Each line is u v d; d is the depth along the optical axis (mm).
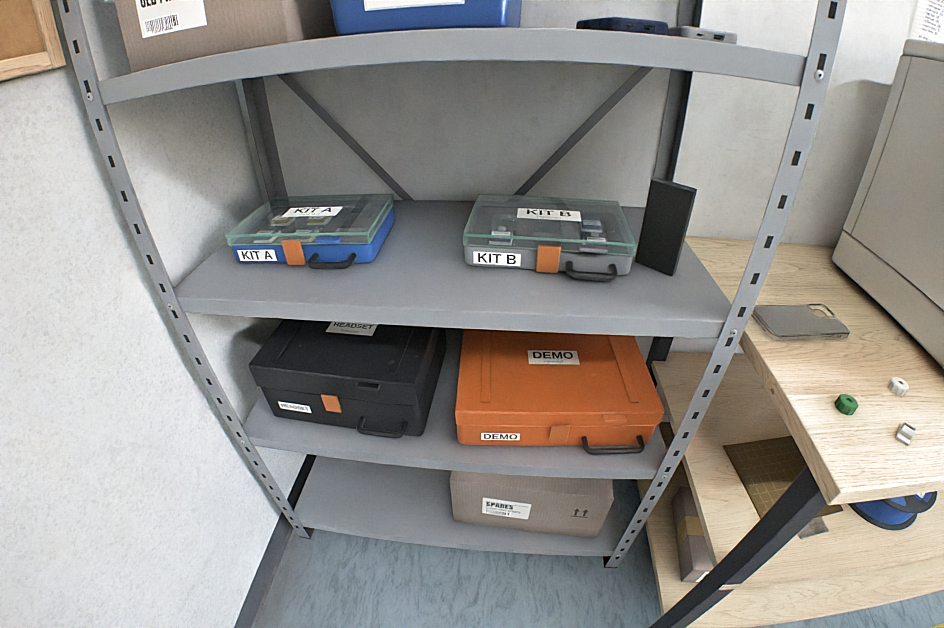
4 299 349
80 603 406
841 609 657
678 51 333
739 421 808
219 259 665
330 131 800
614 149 766
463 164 816
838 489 344
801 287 665
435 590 914
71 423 439
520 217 630
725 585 538
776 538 442
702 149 741
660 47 333
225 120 739
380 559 979
